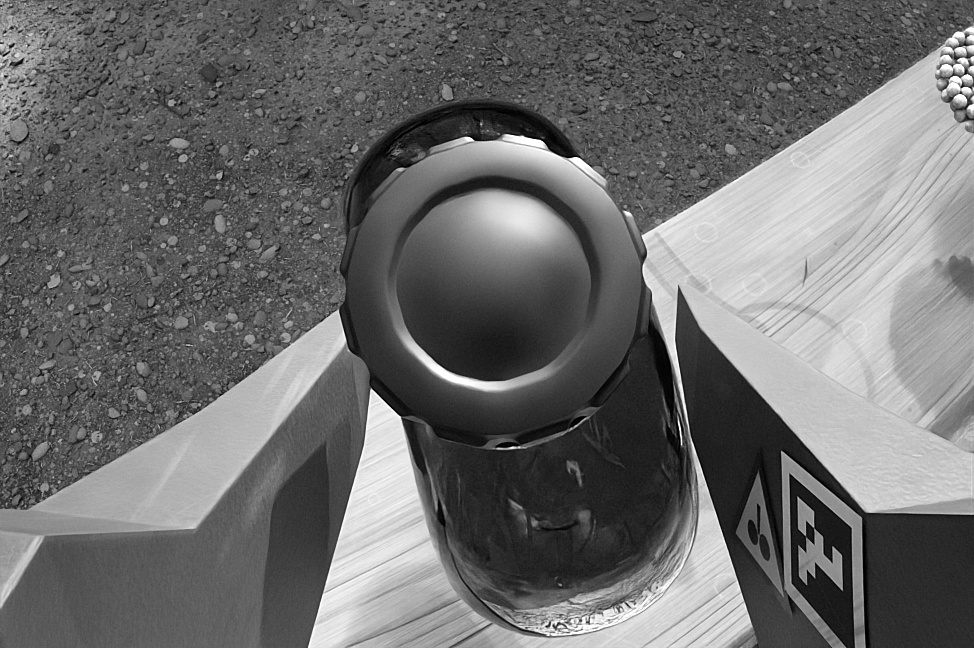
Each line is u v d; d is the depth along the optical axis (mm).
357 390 105
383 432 300
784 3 1572
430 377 75
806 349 319
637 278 79
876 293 336
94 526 55
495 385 75
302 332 1096
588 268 80
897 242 355
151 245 1198
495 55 1489
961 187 375
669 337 327
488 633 244
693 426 104
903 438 70
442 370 76
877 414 75
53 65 1478
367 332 78
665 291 344
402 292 80
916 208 368
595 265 80
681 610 247
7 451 947
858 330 324
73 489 67
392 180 87
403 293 80
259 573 73
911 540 53
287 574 80
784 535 75
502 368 76
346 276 82
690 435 105
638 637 241
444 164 86
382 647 241
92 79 1452
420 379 75
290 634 79
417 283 80
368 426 302
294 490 83
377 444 296
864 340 320
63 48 1513
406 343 77
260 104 1406
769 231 363
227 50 1502
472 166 86
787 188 381
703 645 238
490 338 76
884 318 327
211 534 65
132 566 53
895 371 308
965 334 317
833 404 78
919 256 348
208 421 81
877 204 371
